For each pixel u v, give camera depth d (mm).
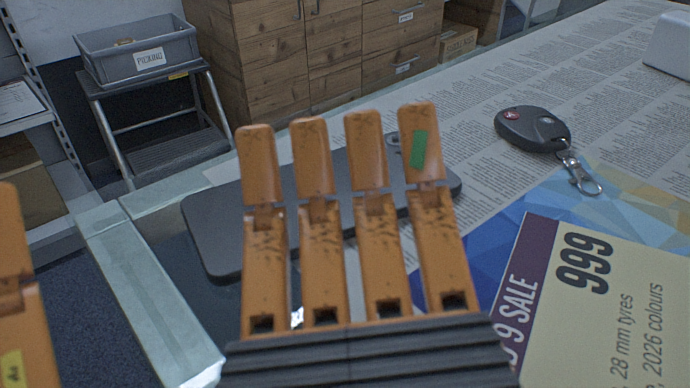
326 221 167
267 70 1743
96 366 1295
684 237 265
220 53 1766
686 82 412
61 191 1685
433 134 164
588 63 448
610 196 294
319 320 148
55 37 1650
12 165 1452
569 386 195
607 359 205
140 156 1660
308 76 1886
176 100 2054
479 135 353
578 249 256
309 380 113
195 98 1984
